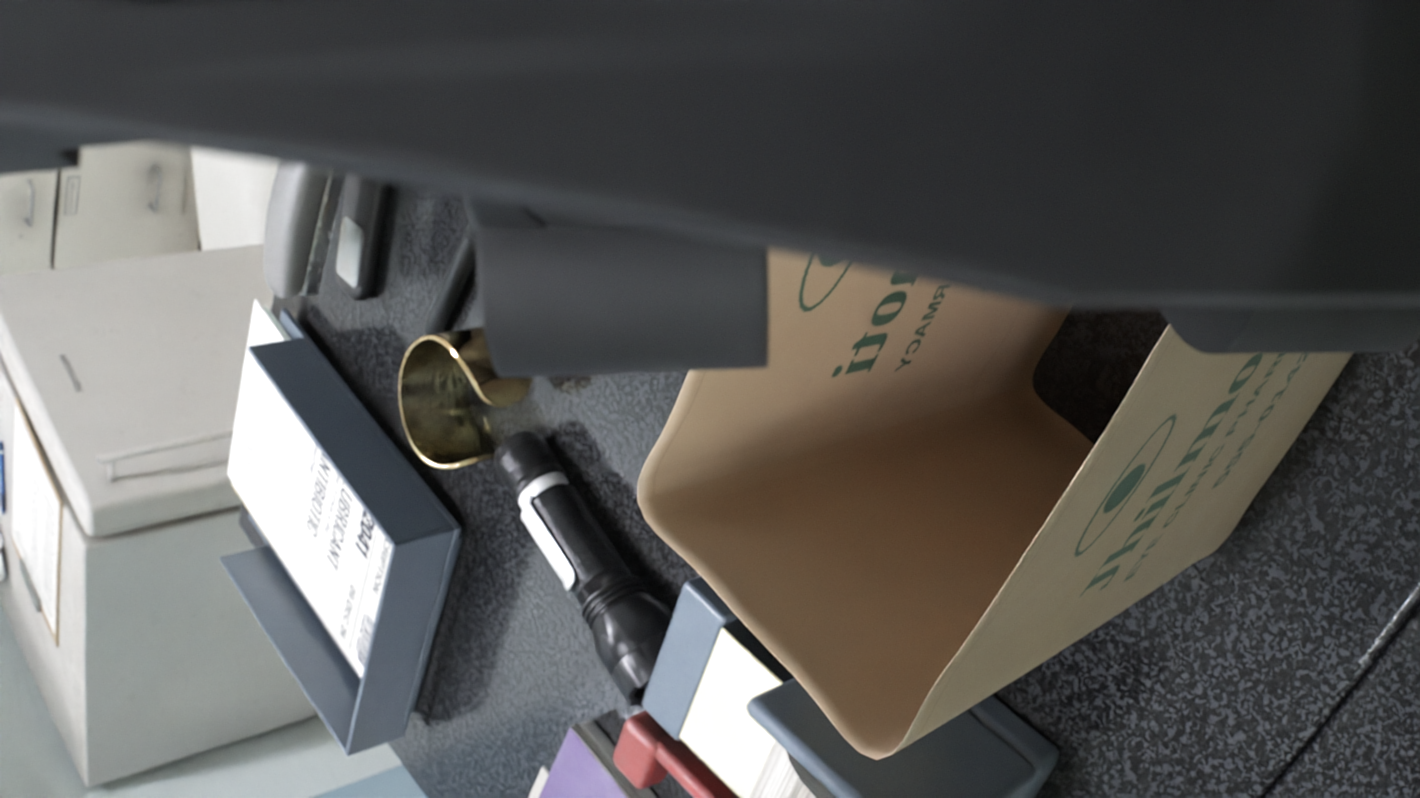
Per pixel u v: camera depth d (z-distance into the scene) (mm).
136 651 1667
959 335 343
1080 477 207
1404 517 316
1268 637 351
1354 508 326
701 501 296
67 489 1517
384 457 654
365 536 689
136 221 2726
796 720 387
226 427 1681
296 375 684
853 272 285
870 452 339
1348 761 335
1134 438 215
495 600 636
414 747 727
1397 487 316
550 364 89
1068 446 382
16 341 1659
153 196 2719
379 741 701
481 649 653
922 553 309
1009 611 234
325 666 734
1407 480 314
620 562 541
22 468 1656
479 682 661
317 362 700
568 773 591
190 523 1602
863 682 265
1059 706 408
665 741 472
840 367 309
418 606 647
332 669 734
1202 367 218
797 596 280
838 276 281
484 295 84
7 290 1742
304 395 672
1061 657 405
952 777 383
